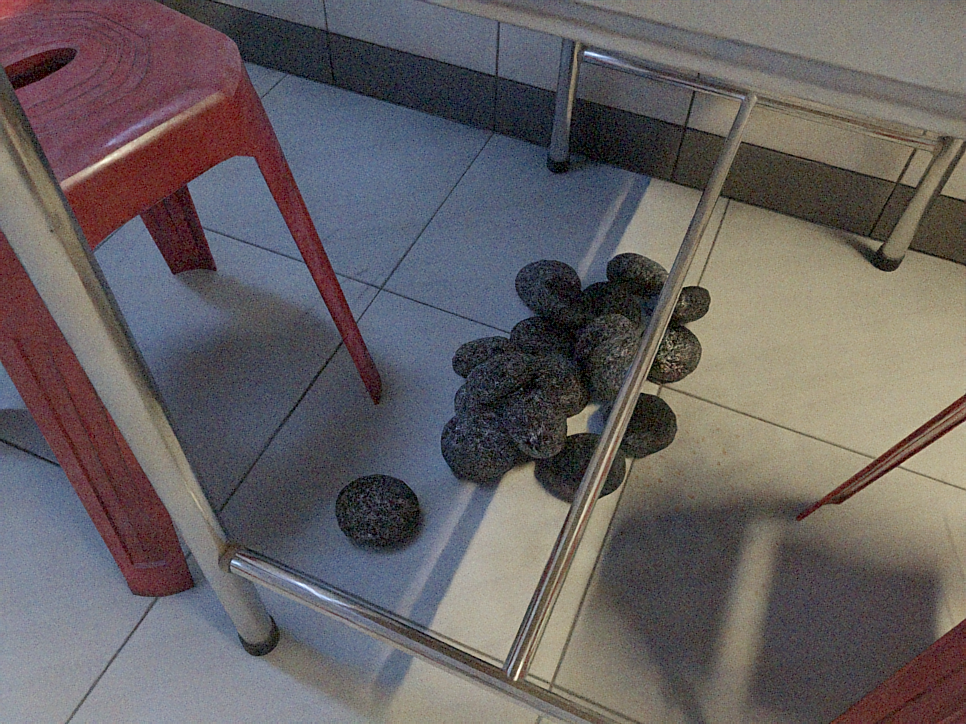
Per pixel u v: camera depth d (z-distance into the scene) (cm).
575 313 96.6
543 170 127.2
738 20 14.1
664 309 80.3
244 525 86.7
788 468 93.6
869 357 104.7
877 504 91.0
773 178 118.8
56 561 83.5
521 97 126.2
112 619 79.8
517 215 120.2
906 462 94.6
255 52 141.8
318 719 74.5
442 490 90.2
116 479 70.2
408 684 76.8
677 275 83.4
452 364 96.8
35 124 57.0
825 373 102.7
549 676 77.6
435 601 82.0
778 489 91.8
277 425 95.0
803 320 108.5
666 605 82.6
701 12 14.2
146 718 74.1
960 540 88.4
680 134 119.7
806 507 90.4
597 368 93.4
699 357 100.1
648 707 76.2
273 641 77.3
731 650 79.9
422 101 134.7
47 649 77.8
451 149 129.9
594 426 96.4
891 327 108.2
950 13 12.7
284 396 97.7
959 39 12.9
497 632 80.2
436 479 91.1
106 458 68.4
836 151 111.9
